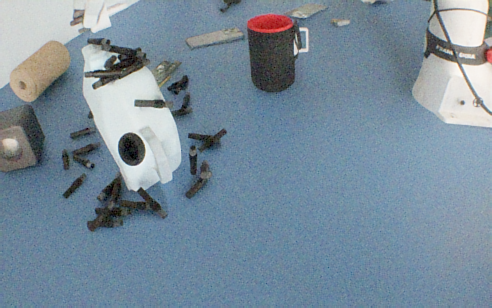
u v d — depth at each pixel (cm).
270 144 60.6
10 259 45.1
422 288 37.5
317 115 66.0
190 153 53.2
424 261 40.3
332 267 41.7
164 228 48.7
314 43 91.2
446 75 58.6
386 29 97.4
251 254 44.4
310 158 57.1
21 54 97.5
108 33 114.3
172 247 46.1
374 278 39.7
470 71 56.9
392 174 52.6
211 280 41.9
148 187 54.6
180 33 104.9
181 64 87.6
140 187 50.4
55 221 50.7
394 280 39.0
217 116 68.3
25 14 94.7
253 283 41.1
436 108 62.8
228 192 53.0
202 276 42.4
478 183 48.9
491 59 54.5
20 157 59.4
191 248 45.8
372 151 57.1
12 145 57.1
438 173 51.6
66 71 93.9
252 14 112.7
